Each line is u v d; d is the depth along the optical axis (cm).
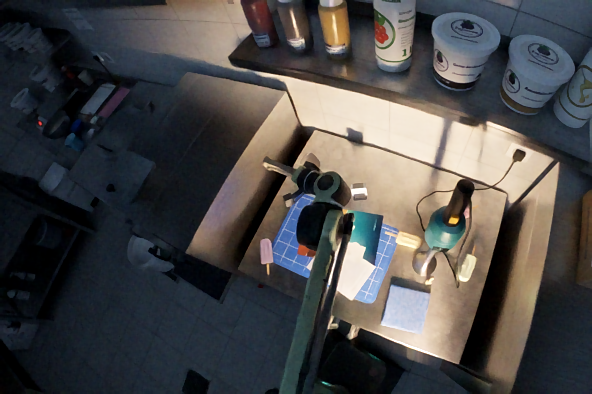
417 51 60.5
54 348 164.2
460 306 98.6
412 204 113.0
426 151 113.9
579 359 60.1
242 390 162.3
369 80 56.9
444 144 105.4
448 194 114.4
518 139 53.4
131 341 170.9
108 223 206.9
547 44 45.9
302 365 50.7
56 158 184.7
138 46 110.7
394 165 119.5
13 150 147.4
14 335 165.4
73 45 128.7
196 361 168.1
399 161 120.2
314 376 44.5
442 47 47.1
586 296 65.8
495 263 114.7
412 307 97.7
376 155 121.4
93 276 188.8
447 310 98.2
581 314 64.2
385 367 148.8
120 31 102.6
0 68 121.2
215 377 164.7
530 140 52.1
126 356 166.6
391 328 96.3
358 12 66.3
